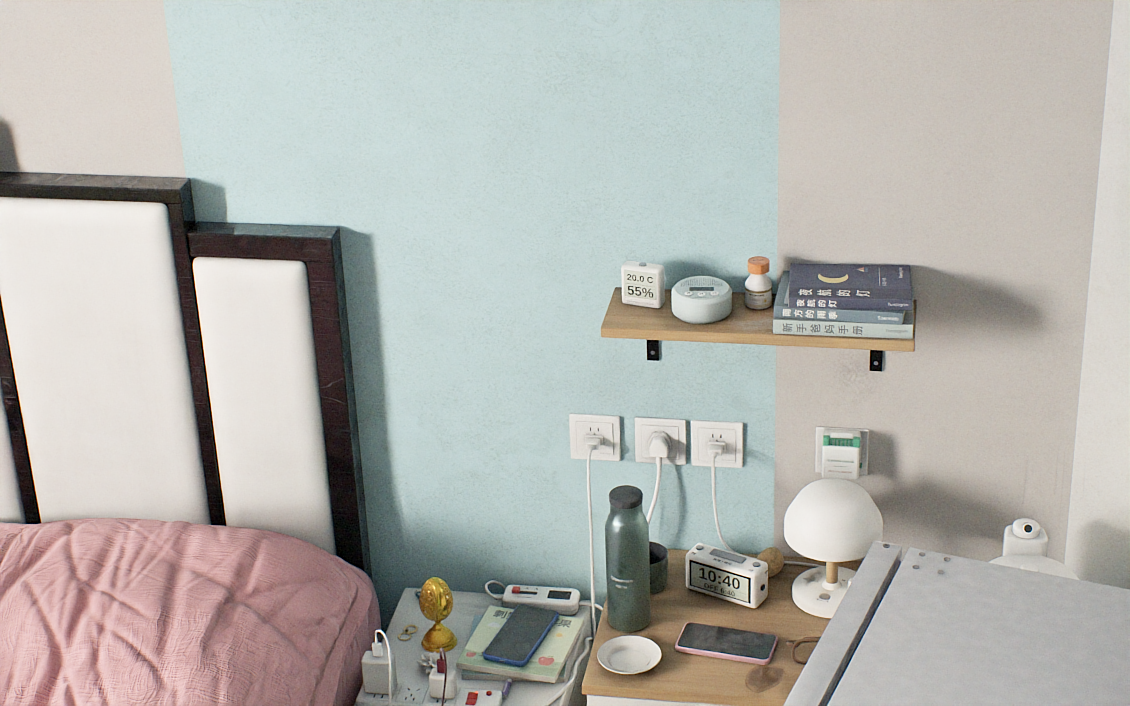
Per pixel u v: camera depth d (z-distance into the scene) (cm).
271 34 316.4
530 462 343.4
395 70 315.5
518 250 325.8
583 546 349.2
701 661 314.5
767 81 305.8
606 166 316.6
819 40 301.6
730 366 328.6
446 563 355.8
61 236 330.6
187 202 328.8
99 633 306.2
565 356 333.1
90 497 353.2
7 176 332.9
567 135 315.4
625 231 321.1
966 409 324.7
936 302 317.3
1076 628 261.6
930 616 265.2
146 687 299.4
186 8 316.9
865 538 316.6
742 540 343.1
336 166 324.7
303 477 344.2
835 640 261.1
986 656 256.8
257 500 347.8
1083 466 325.7
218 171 328.8
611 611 321.8
